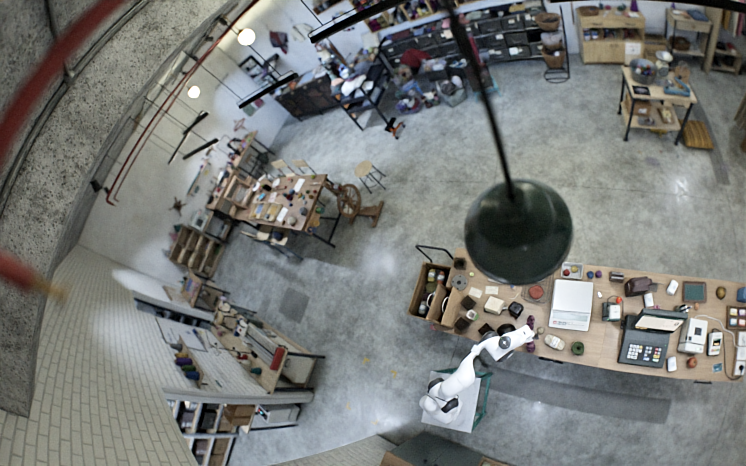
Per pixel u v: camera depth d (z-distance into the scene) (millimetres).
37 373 713
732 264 1006
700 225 1373
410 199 3679
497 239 599
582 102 2709
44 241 658
